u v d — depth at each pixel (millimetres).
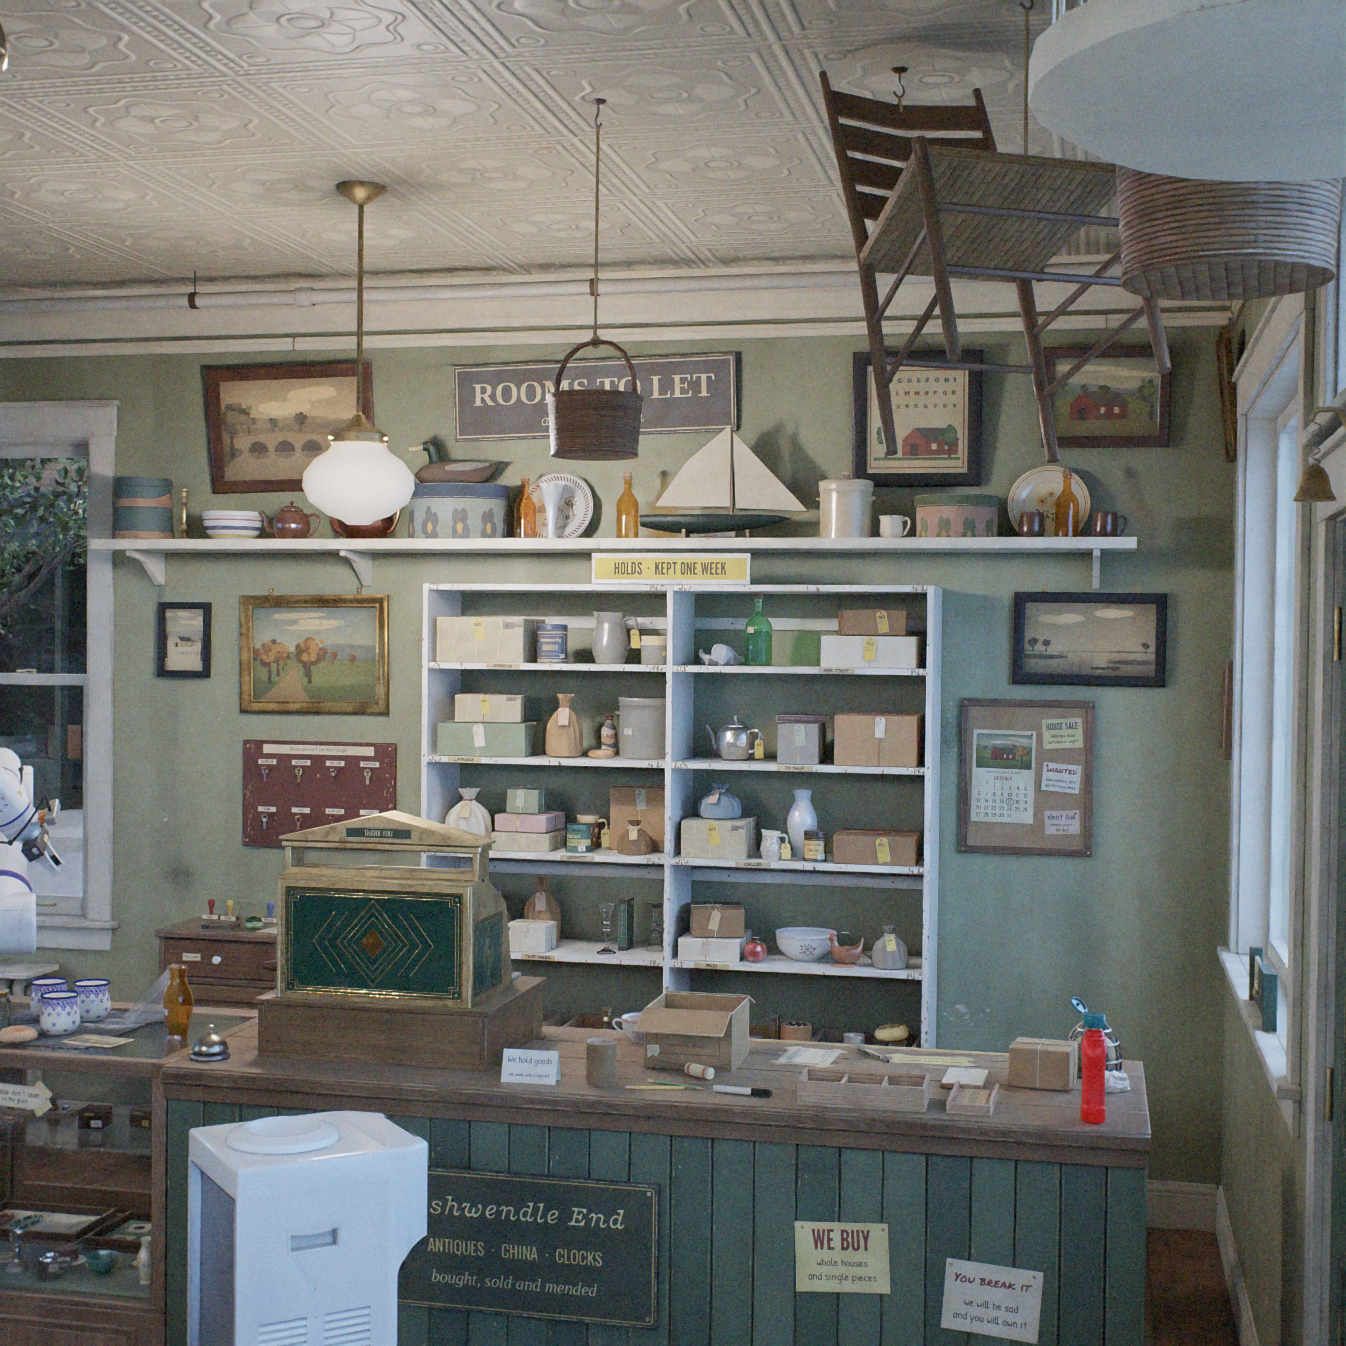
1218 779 5864
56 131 4528
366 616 6489
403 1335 3938
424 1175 3353
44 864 4613
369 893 4079
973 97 4164
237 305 6171
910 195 3462
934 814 5863
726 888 6227
